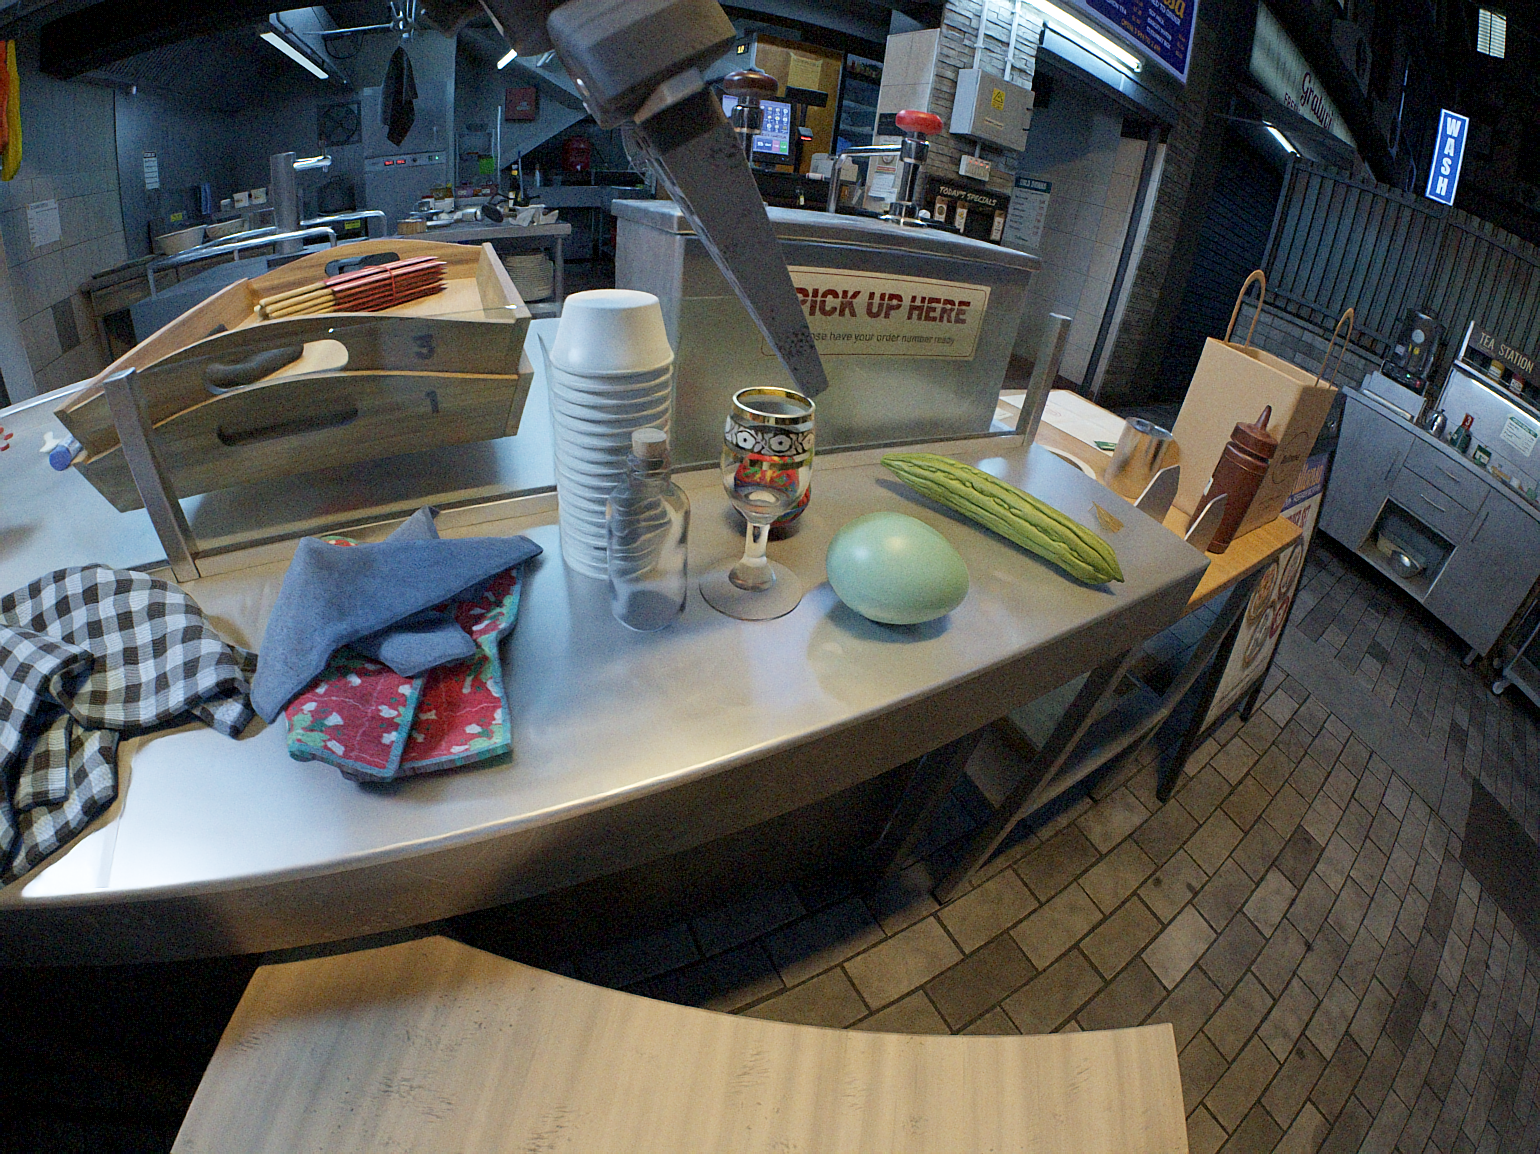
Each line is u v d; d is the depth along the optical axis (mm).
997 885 1012
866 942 912
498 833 202
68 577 188
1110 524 448
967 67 1965
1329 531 2318
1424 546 2124
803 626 315
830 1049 213
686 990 816
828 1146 175
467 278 641
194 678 200
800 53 2796
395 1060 176
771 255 183
